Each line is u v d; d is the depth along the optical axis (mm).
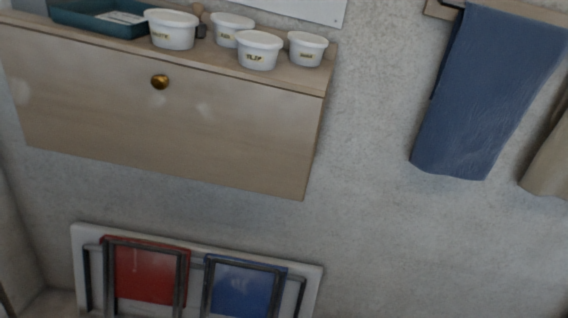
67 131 810
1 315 1328
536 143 1082
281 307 1442
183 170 860
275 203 1244
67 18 695
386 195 1209
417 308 1539
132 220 1310
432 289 1468
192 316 1459
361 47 943
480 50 826
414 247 1339
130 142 821
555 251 1327
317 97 746
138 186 1222
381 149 1111
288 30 925
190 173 864
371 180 1177
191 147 823
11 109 1076
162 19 687
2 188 1210
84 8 781
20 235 1333
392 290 1479
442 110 912
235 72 722
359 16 901
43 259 1443
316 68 860
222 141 812
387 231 1299
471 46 821
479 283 1438
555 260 1353
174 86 743
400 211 1246
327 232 1311
